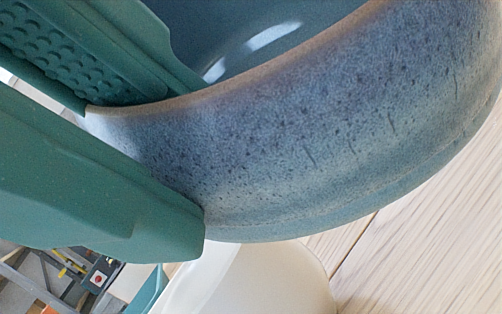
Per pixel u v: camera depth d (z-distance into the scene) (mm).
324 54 89
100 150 89
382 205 113
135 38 102
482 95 110
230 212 114
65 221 85
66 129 84
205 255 282
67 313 2133
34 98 2543
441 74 97
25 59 106
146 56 105
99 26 95
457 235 197
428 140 105
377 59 91
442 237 205
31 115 79
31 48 101
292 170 101
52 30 96
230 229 121
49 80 111
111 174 89
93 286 2047
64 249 2577
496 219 183
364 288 233
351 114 94
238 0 199
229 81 93
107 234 89
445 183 229
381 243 246
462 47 98
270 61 91
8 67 105
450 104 103
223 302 204
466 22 97
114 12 98
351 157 100
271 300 209
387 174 106
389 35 90
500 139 212
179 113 99
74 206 82
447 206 216
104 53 97
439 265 195
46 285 2555
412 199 246
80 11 91
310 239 332
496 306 157
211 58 203
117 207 89
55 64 107
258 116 94
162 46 108
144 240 103
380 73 92
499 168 200
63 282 2590
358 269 250
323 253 299
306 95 92
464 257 185
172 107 99
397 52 91
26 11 91
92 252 2128
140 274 735
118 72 102
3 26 97
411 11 90
